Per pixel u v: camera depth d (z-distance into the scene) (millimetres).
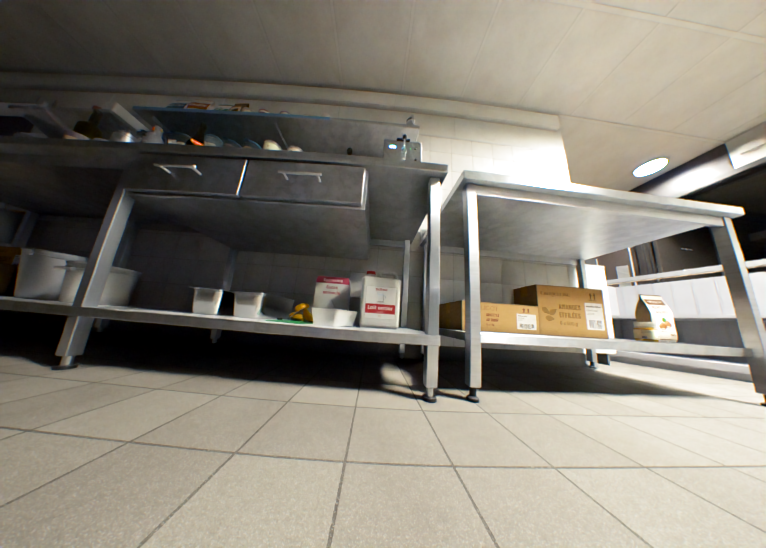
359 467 288
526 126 1629
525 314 837
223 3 1164
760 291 1168
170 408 397
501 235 1102
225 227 871
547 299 886
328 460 297
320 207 662
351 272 1321
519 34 1217
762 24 1038
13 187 957
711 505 239
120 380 505
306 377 696
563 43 1234
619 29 1140
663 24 1095
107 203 1020
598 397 659
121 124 1211
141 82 1517
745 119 1523
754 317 660
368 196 794
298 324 627
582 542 193
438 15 1170
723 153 1738
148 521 183
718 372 1101
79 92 1531
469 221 681
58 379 469
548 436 400
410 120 1337
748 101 1402
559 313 873
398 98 1580
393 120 1586
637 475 292
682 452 354
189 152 647
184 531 179
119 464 245
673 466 314
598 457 335
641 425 461
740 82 1302
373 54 1389
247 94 1532
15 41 1351
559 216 864
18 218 1210
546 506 235
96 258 592
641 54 1236
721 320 1248
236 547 171
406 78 1525
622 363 1480
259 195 633
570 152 2035
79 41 1354
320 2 1148
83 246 1278
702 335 1366
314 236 916
